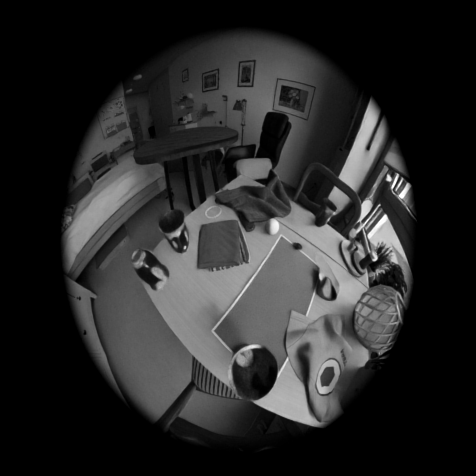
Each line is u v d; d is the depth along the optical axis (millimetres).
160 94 2114
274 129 1053
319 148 1368
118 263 969
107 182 790
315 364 170
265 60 874
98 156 1227
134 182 913
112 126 1186
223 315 265
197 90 1709
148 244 1178
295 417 116
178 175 2144
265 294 300
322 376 162
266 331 246
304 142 1468
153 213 1474
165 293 274
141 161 467
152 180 1114
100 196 622
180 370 587
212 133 692
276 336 239
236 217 457
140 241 1186
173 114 2482
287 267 349
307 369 183
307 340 212
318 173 1616
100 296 696
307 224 478
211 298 286
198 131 775
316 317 264
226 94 1569
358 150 583
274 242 405
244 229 426
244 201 472
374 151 470
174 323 236
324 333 231
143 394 378
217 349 218
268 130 1186
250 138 1984
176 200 1659
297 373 182
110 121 1090
